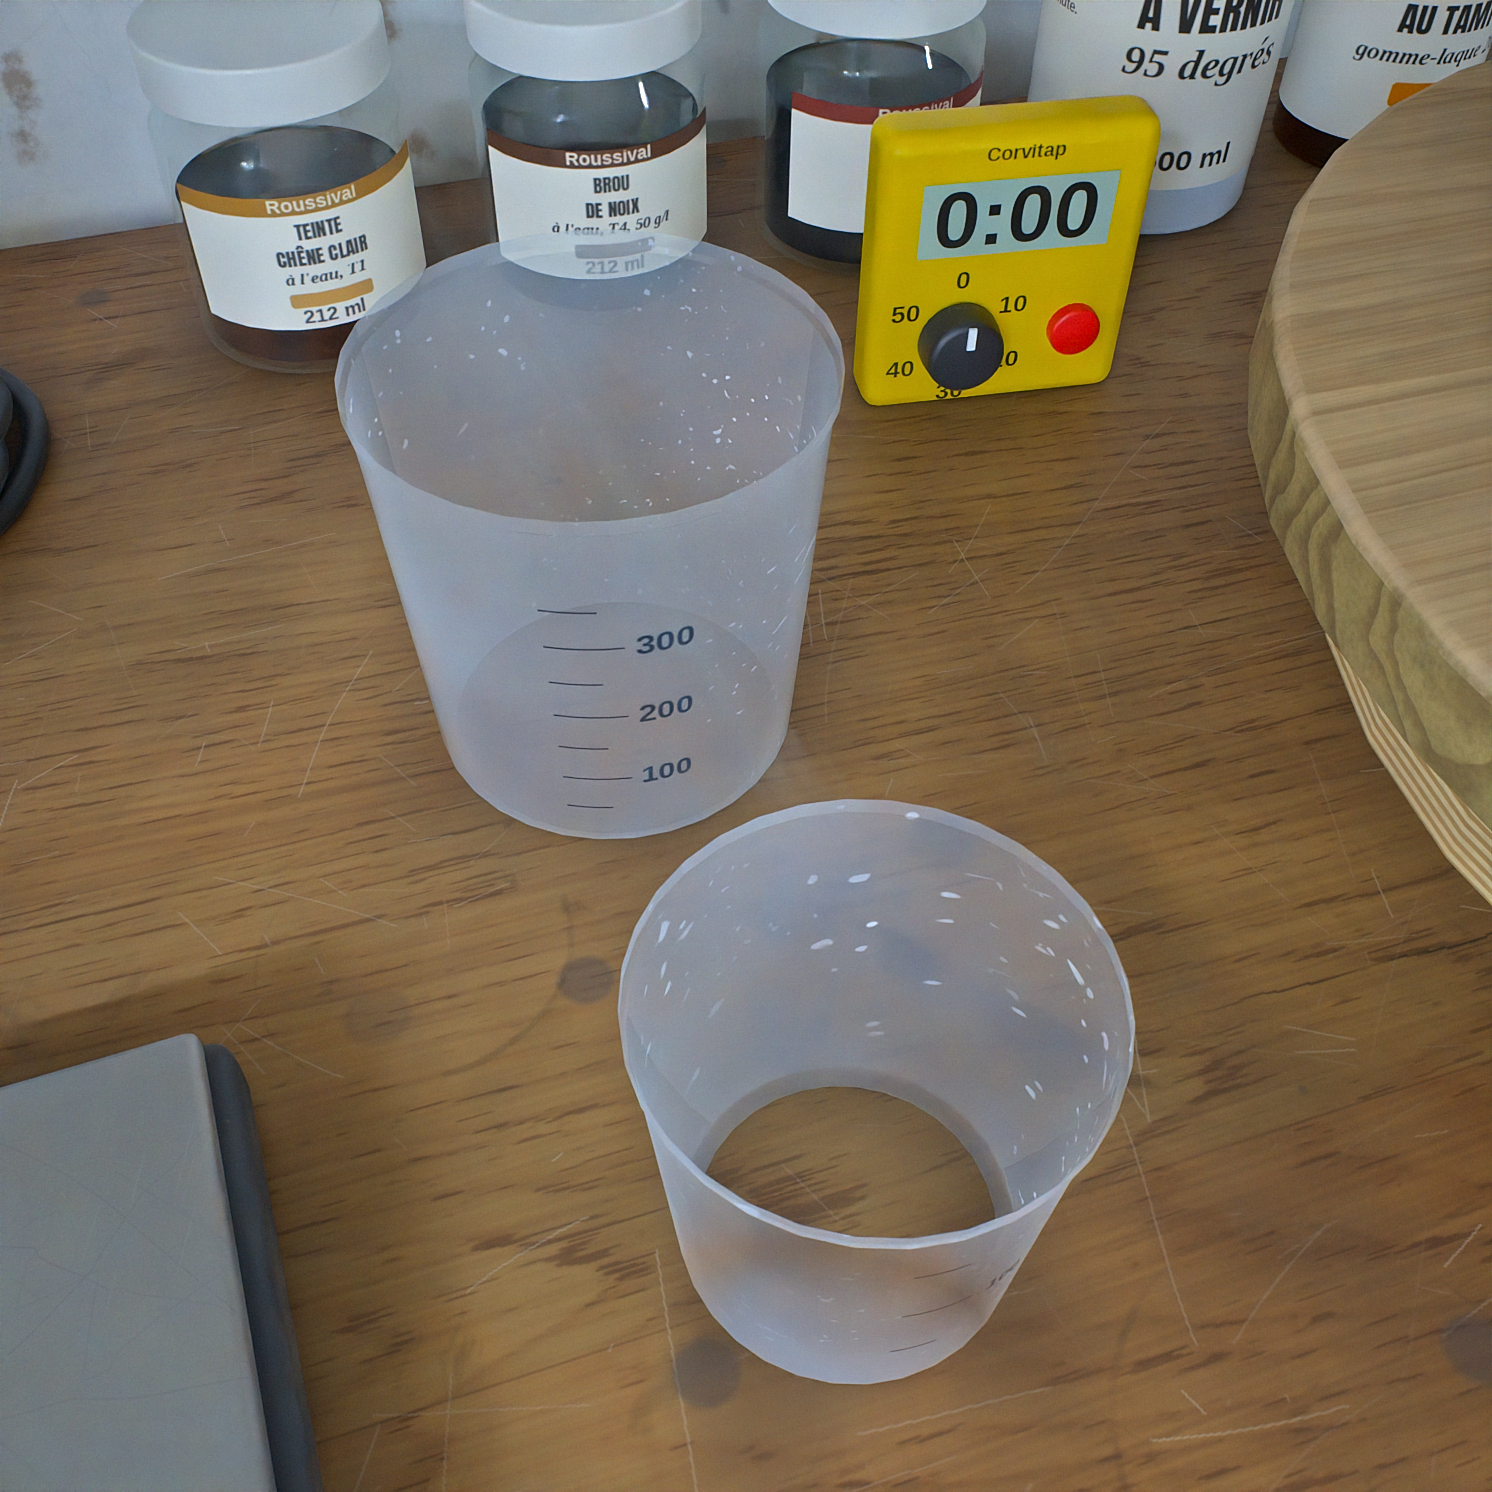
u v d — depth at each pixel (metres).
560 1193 0.273
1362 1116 0.285
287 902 0.314
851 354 0.447
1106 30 0.451
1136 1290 0.262
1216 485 0.409
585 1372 0.252
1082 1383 0.252
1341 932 0.312
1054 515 0.399
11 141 0.480
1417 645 0.276
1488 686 0.263
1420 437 0.307
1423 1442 0.246
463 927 0.311
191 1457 0.214
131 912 0.312
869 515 0.399
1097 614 0.375
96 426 0.420
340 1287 0.261
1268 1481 0.242
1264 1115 0.285
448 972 0.303
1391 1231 0.270
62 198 0.497
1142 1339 0.257
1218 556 0.389
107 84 0.477
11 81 0.468
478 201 0.503
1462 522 0.290
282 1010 0.297
